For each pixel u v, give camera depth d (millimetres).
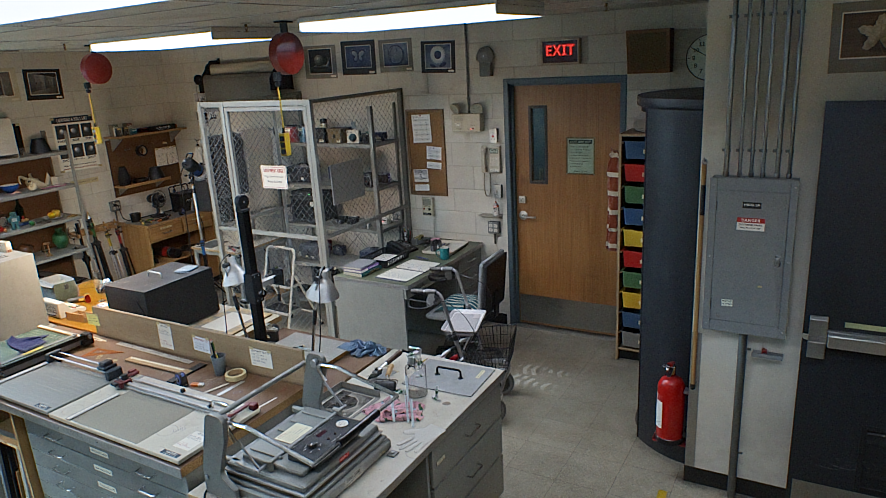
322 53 6252
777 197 3039
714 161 3221
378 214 5891
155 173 7197
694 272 3575
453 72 5645
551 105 5385
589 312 5717
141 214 7292
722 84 3111
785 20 2917
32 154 6002
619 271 5053
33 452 3263
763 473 3522
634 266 4981
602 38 4972
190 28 4141
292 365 3168
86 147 6672
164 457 2606
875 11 2749
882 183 2813
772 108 3036
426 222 6198
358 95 5411
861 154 2822
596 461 3980
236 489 2480
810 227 3093
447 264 5420
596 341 5602
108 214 6953
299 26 3723
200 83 6749
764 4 2911
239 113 6768
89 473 3036
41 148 6050
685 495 3632
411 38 5754
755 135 3071
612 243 5203
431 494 2935
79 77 6547
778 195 3036
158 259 7261
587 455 4044
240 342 3310
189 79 7207
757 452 3507
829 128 2854
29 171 6207
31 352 3551
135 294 3800
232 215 5660
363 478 2607
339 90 6275
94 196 6801
